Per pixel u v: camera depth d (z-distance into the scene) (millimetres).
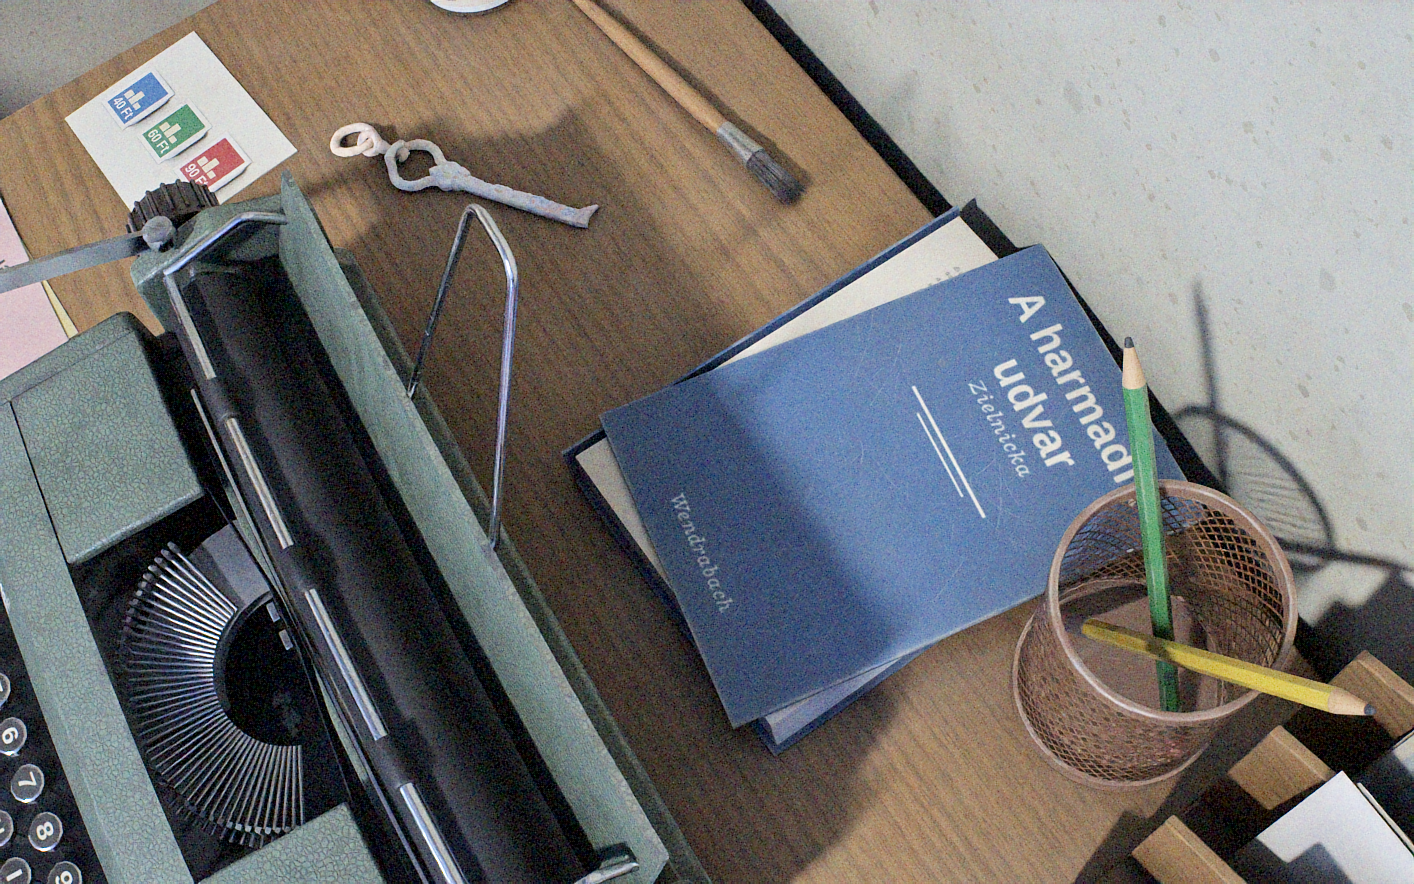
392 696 423
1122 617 544
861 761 525
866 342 581
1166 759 518
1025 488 550
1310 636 564
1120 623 543
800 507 549
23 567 473
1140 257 535
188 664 479
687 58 680
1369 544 492
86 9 1389
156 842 427
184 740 466
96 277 635
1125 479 550
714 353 606
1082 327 582
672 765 527
